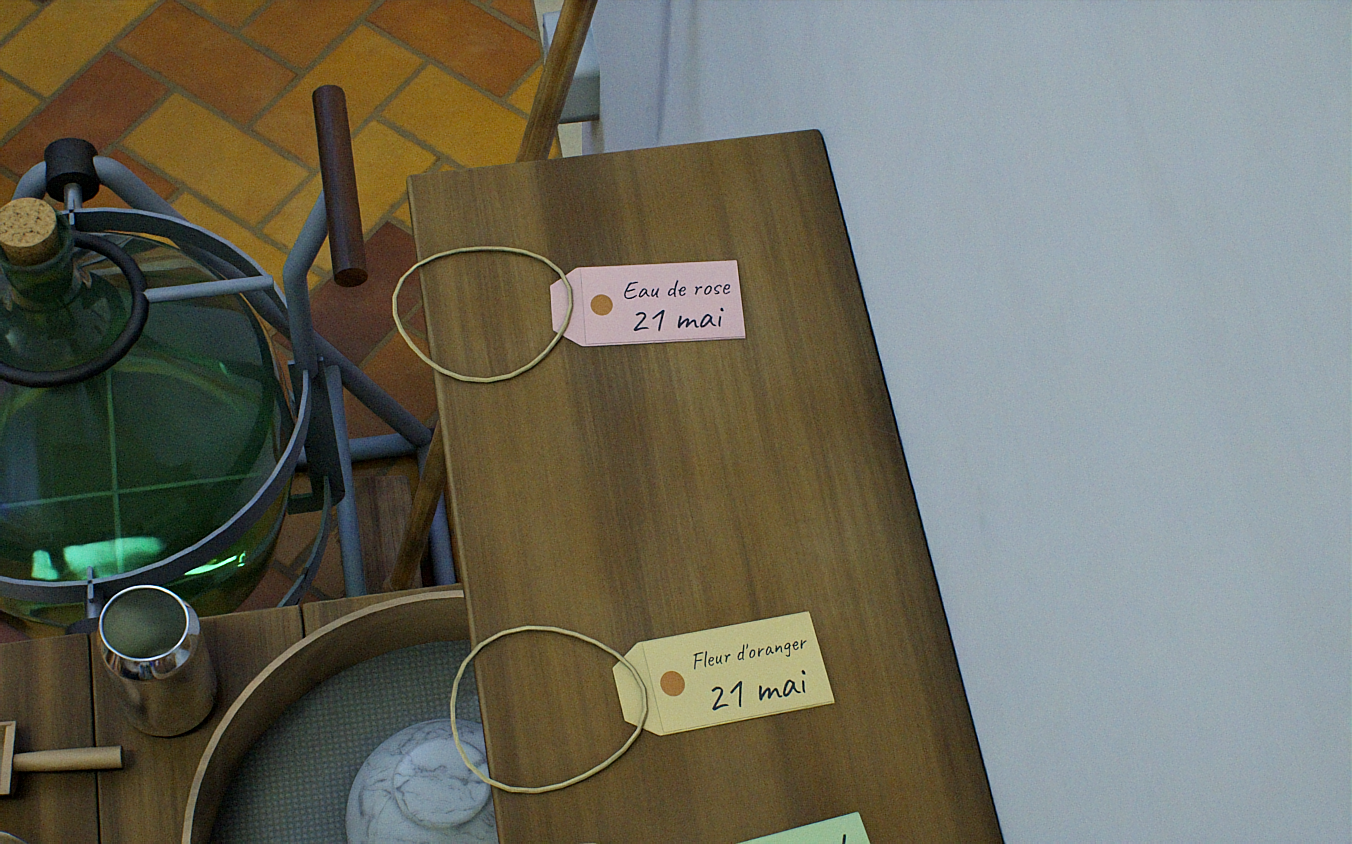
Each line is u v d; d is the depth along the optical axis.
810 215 1.242
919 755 1.085
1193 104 0.707
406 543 2.357
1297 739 0.689
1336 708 0.656
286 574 2.612
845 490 1.156
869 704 1.097
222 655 1.654
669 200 1.245
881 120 1.128
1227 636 0.737
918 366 1.117
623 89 2.178
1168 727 0.808
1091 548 0.872
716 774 1.077
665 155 1.260
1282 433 0.670
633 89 2.101
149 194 2.226
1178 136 0.723
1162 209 0.746
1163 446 0.775
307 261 1.929
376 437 2.676
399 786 1.514
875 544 1.141
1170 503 0.776
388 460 2.689
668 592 1.125
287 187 2.884
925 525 1.146
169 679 1.544
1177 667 0.790
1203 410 0.733
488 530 1.140
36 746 1.616
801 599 1.125
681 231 1.234
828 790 1.075
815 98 1.282
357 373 2.539
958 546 1.083
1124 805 0.872
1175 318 0.747
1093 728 0.900
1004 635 1.019
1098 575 0.868
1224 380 0.711
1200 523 0.749
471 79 2.978
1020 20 0.876
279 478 2.017
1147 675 0.824
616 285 1.214
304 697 1.616
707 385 1.186
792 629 1.115
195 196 2.876
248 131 2.929
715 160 1.259
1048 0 0.838
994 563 1.020
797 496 1.154
